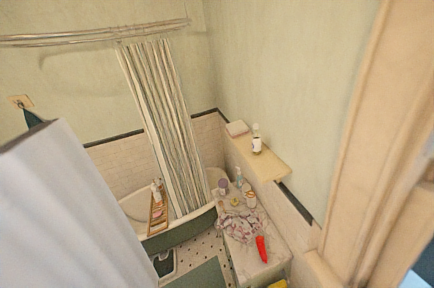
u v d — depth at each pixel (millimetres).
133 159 2064
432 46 311
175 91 1190
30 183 452
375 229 502
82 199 606
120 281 701
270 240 1087
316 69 546
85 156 677
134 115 1877
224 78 1522
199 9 1673
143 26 1011
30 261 412
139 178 2191
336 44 472
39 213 460
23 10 1397
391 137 387
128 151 2007
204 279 1797
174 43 1718
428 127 353
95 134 1847
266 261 961
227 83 1470
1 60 1470
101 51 1590
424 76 322
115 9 1510
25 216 423
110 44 1587
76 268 519
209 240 2119
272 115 861
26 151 466
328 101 530
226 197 1426
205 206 1740
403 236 487
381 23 356
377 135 410
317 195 684
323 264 711
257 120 1049
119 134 1913
